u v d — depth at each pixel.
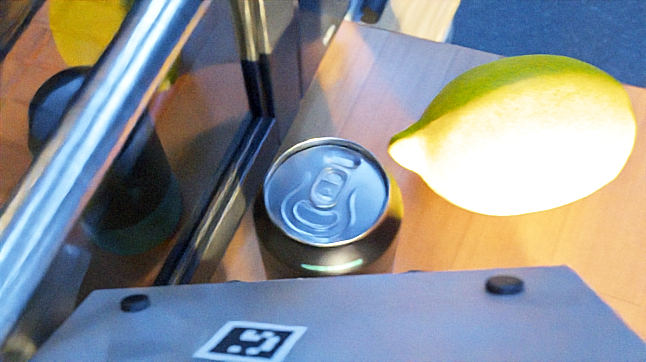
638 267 0.317
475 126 0.295
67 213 0.112
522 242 0.334
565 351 0.094
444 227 0.346
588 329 0.099
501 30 1.443
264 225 0.263
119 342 0.120
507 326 0.104
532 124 0.285
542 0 1.452
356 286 0.129
